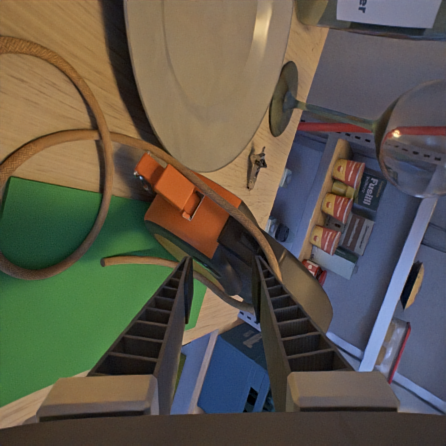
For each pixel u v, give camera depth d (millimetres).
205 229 215
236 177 380
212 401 1490
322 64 886
